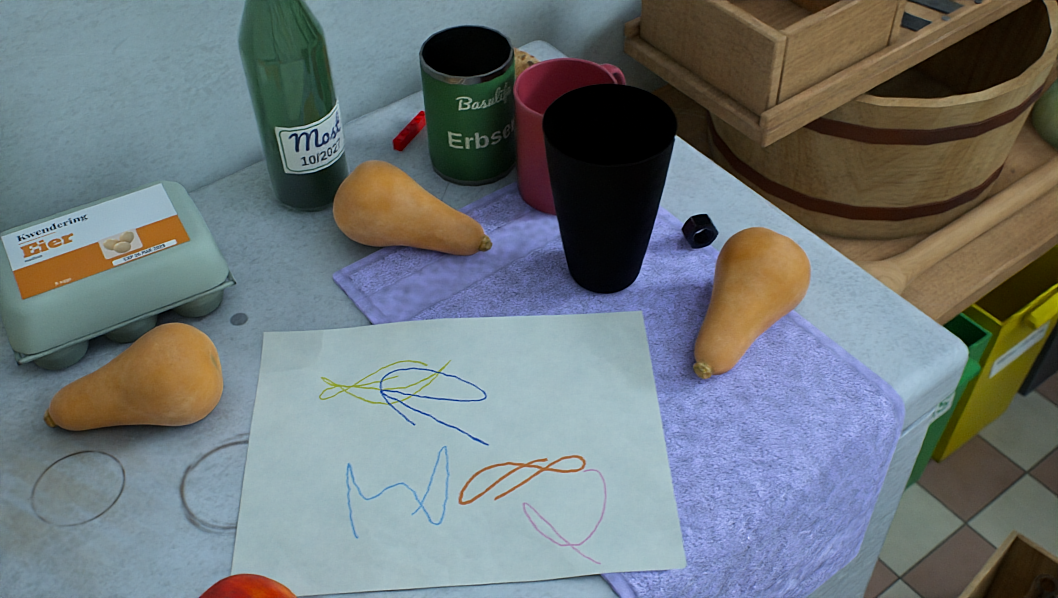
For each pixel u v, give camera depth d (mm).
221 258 817
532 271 864
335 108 873
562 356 804
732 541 714
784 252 782
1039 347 1715
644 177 745
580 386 784
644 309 835
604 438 753
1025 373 1763
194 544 705
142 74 970
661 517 709
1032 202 1264
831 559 874
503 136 918
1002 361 1619
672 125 768
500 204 918
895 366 799
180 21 963
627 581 680
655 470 735
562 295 846
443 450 751
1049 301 1550
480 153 917
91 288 768
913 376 794
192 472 743
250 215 919
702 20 1032
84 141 972
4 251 791
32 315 756
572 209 774
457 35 917
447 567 690
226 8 984
